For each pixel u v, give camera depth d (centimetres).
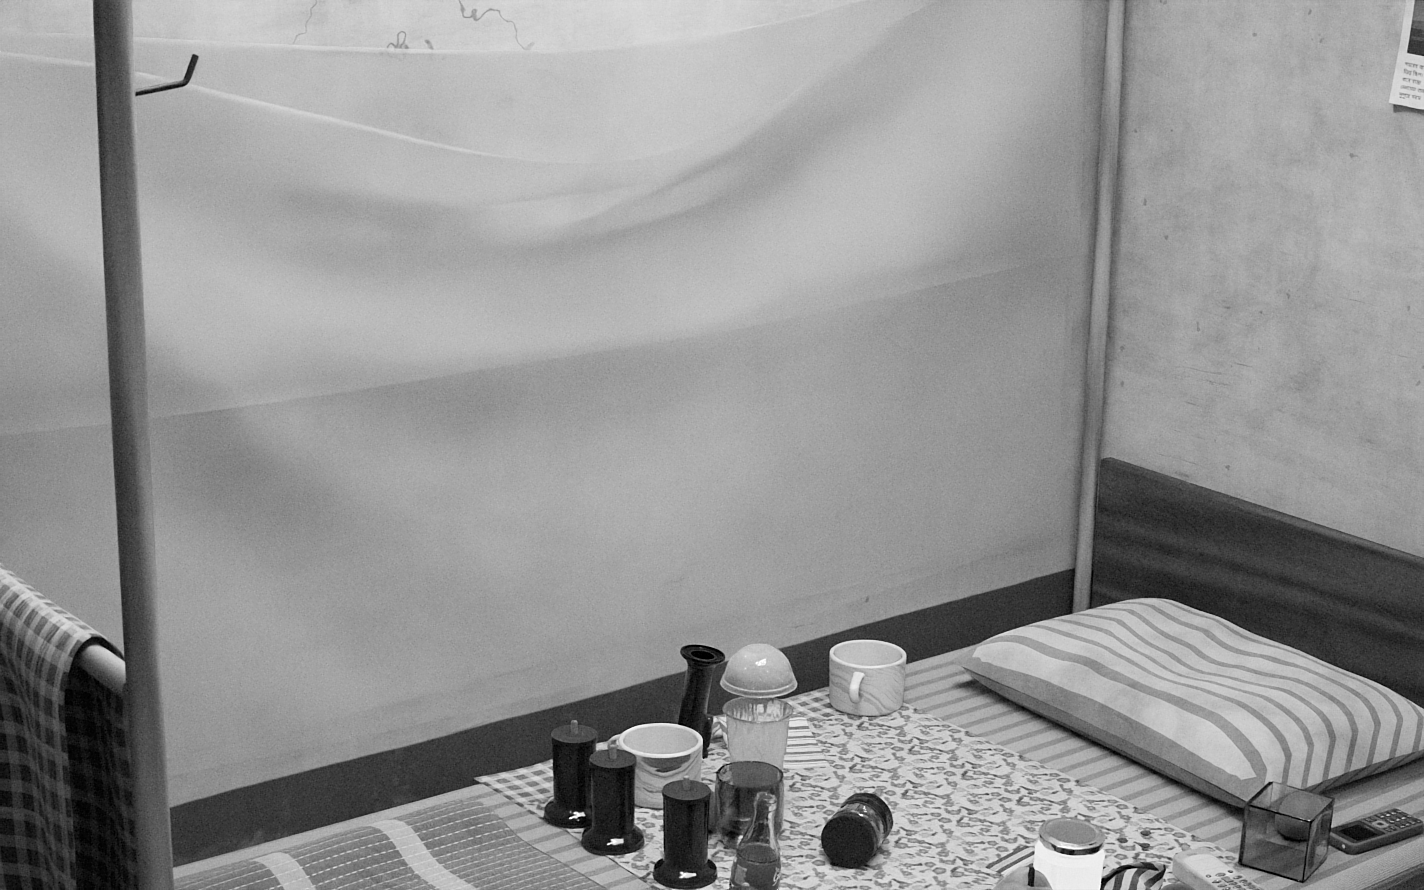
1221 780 289.4
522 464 300.0
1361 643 320.9
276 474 279.1
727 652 327.6
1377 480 320.7
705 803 269.4
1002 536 355.2
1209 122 334.2
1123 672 308.7
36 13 249.2
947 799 294.1
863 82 319.6
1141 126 344.2
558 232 295.5
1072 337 354.7
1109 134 342.6
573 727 284.4
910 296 333.3
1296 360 328.6
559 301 297.9
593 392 304.1
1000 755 307.0
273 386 276.3
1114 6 337.8
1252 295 332.9
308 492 282.3
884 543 340.9
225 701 281.7
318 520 284.0
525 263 293.6
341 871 268.7
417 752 300.1
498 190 288.9
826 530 333.6
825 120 317.1
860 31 317.3
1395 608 315.5
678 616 320.9
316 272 276.4
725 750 307.2
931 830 285.7
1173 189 341.3
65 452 262.4
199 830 283.4
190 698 278.8
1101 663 311.5
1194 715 296.4
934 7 324.2
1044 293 349.1
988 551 354.1
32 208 253.8
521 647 306.2
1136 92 343.9
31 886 194.2
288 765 289.0
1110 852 280.5
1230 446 340.3
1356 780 300.9
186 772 280.6
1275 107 324.7
